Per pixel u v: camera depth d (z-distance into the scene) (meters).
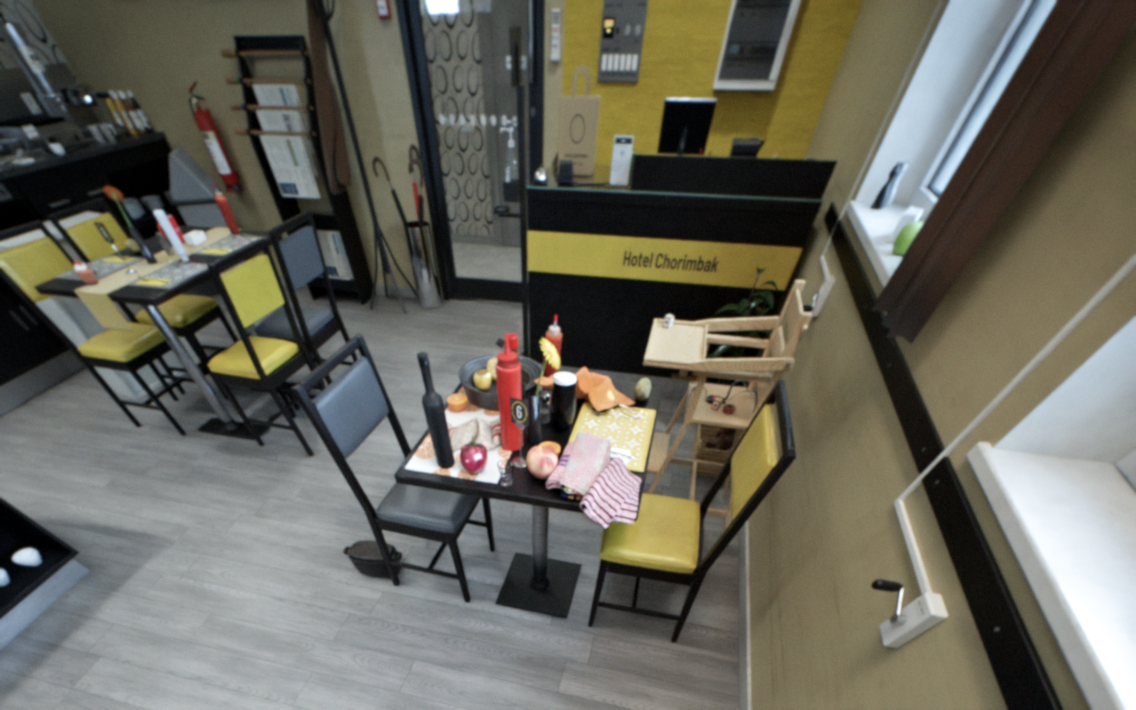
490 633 1.746
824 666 1.084
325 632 1.758
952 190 0.840
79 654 1.713
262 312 1.941
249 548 2.035
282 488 2.284
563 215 2.102
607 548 1.358
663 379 2.666
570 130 2.020
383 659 1.683
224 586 1.904
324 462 2.408
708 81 2.389
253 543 2.053
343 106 2.836
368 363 1.340
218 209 3.244
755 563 1.763
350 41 2.590
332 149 2.758
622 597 1.842
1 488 2.312
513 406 0.984
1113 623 0.526
